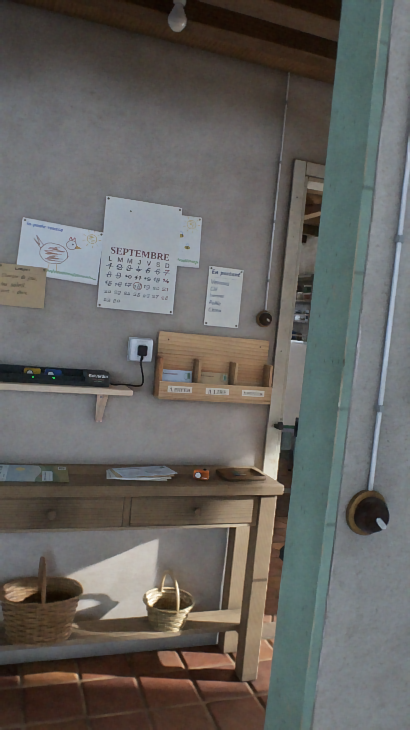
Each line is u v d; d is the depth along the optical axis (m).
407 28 0.853
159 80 2.216
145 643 2.434
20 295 2.123
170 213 2.277
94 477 2.092
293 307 2.500
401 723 0.987
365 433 0.900
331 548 0.898
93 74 2.133
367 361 0.886
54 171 2.125
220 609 2.533
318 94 2.442
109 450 2.299
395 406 0.913
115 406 2.289
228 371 2.415
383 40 0.840
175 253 2.299
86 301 2.212
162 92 2.225
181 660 2.393
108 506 2.029
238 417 2.468
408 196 0.882
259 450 2.516
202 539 2.470
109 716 2.002
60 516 1.977
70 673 2.222
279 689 0.989
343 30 0.931
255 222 2.405
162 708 2.080
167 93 2.231
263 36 1.934
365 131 0.855
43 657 2.292
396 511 0.935
